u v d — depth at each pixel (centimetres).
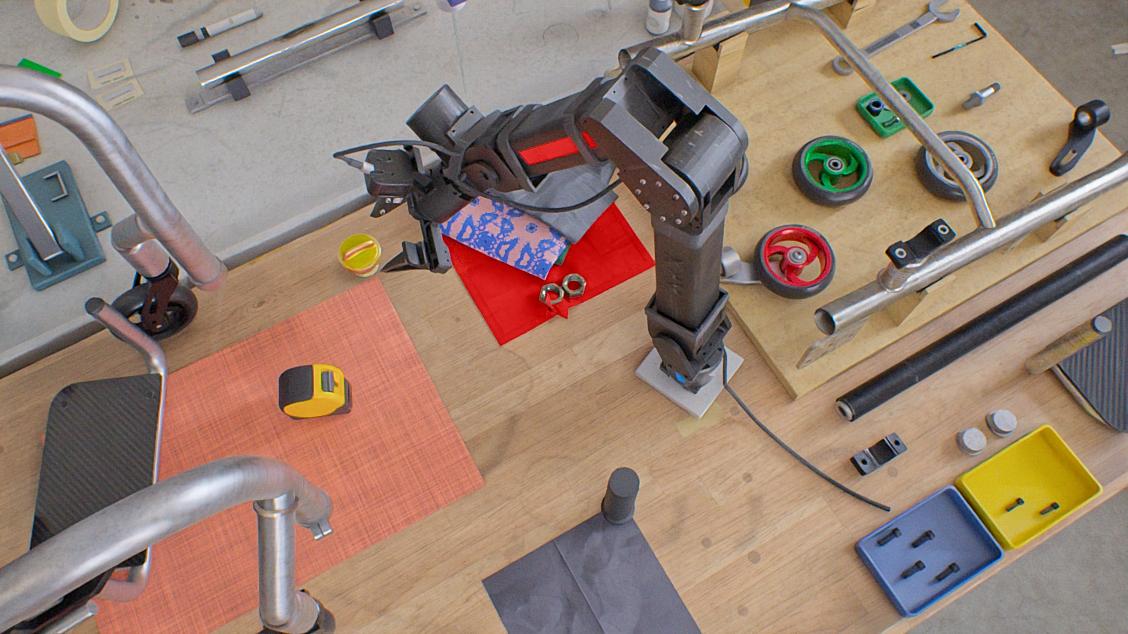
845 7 118.1
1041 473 95.2
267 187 112.7
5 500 96.0
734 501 94.7
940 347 98.6
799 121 113.6
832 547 92.5
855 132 112.8
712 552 92.5
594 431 98.3
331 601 91.0
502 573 91.8
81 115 66.1
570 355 102.2
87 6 123.5
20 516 95.2
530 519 94.2
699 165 65.1
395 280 106.7
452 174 89.6
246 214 111.0
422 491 95.5
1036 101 114.4
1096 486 93.0
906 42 118.9
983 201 95.8
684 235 71.8
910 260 82.1
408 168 91.4
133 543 47.9
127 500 48.7
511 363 101.9
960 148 109.2
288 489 66.2
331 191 112.3
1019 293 102.0
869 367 101.0
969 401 99.1
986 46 118.4
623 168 66.9
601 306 104.8
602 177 111.5
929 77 116.3
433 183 94.1
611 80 69.3
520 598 90.7
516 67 120.4
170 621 90.2
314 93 119.0
